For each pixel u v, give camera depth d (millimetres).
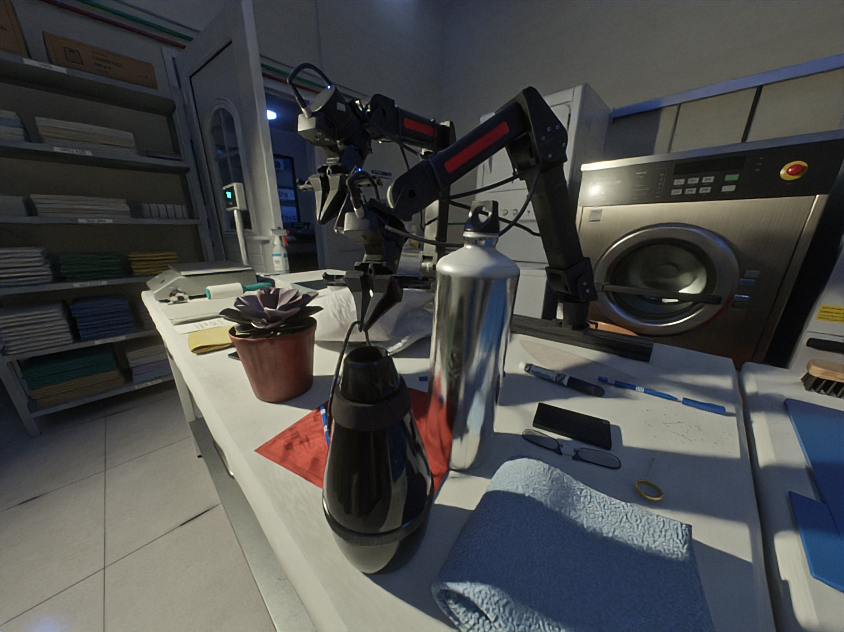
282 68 2407
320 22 2534
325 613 194
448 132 706
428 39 3368
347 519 186
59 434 1629
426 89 3501
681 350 606
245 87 1555
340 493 186
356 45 2797
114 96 1733
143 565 991
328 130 455
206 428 1337
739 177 1258
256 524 900
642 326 1551
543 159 483
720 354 1427
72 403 1690
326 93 482
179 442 1565
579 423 368
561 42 2708
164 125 1990
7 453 1491
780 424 376
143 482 1317
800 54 1858
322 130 440
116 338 1762
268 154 1629
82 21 1665
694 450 333
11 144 1367
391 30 3019
